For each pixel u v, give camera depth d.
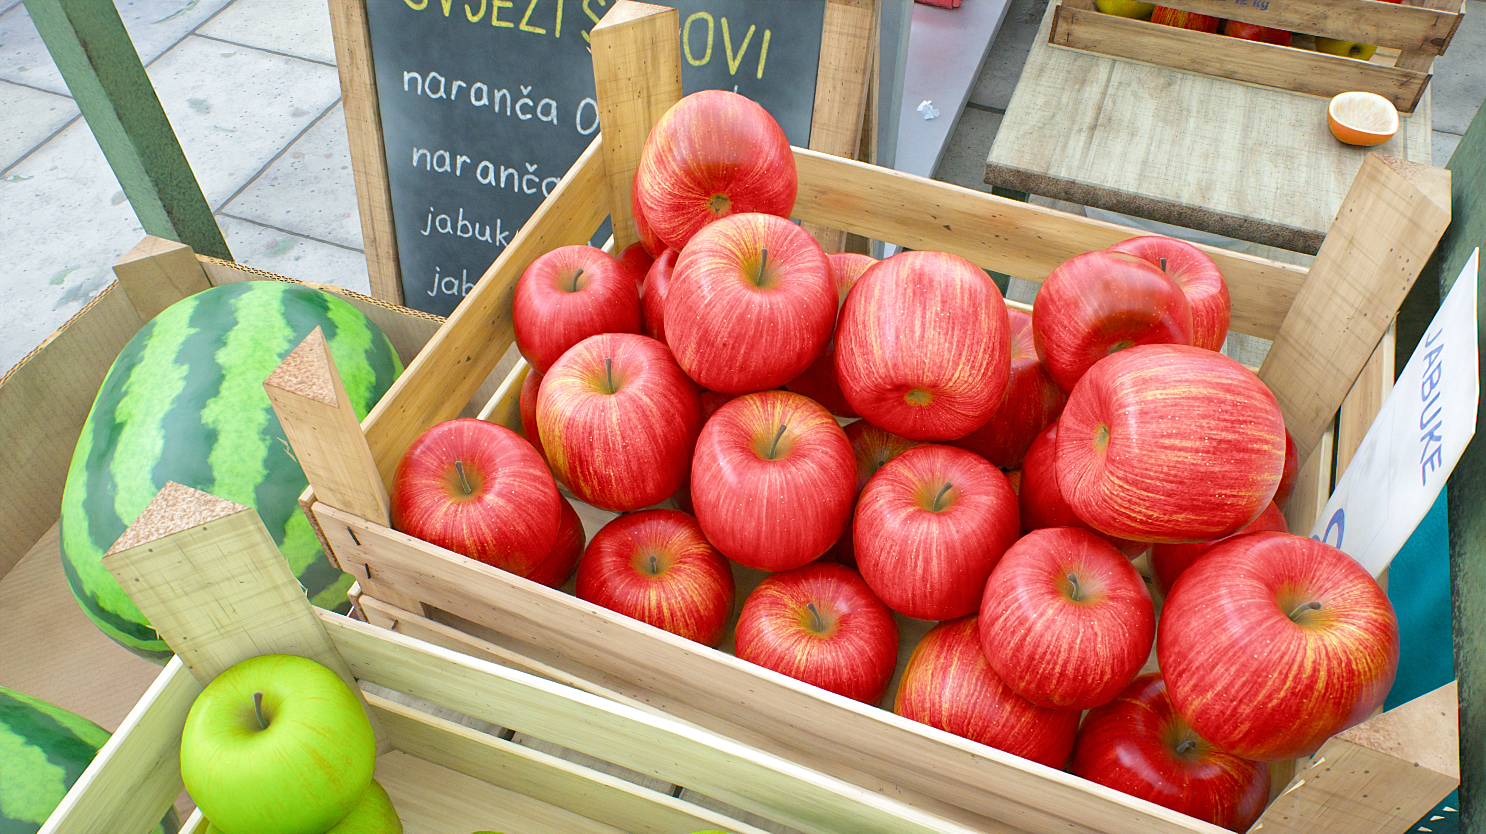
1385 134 1.138
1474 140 0.462
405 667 0.412
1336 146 1.174
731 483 0.440
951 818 0.470
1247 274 0.534
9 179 1.861
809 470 0.440
